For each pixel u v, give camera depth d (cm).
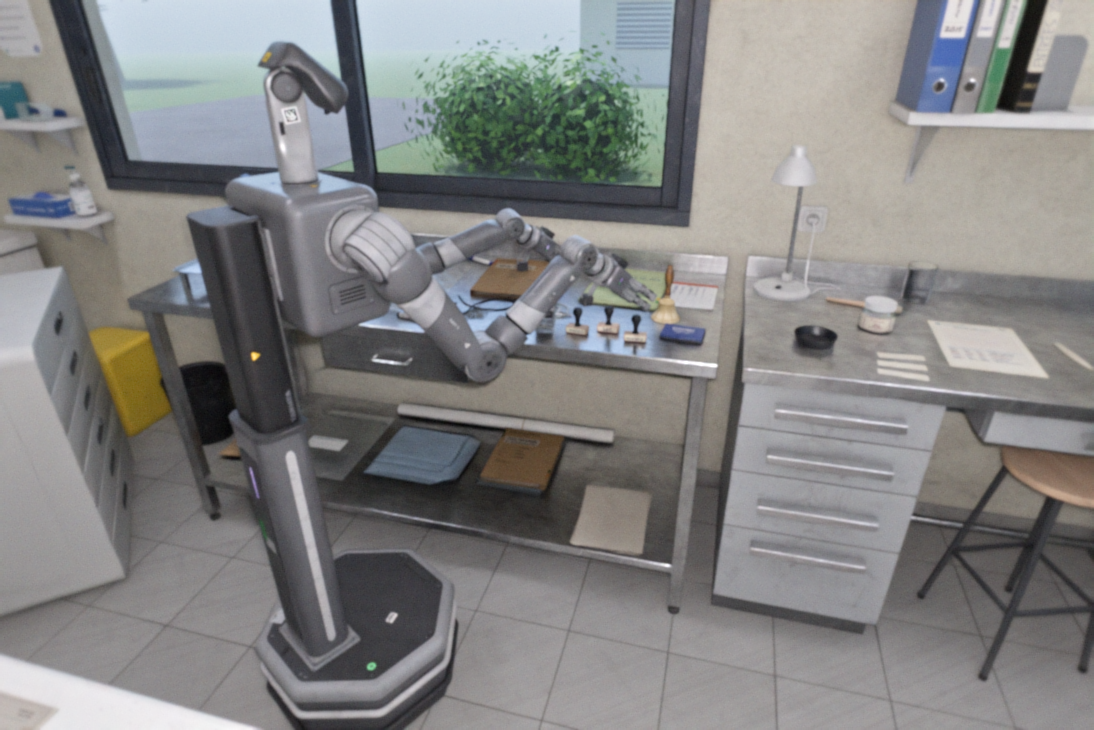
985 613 205.8
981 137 185.8
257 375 126.2
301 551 145.4
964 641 196.5
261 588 216.4
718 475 258.4
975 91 157.8
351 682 156.0
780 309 193.1
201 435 287.4
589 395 258.6
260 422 130.8
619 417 259.5
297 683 155.9
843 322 184.4
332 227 119.0
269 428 131.8
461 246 165.9
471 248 167.1
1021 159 185.6
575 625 202.4
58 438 189.3
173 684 184.8
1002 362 161.8
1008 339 173.7
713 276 218.8
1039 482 164.7
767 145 201.2
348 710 158.6
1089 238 189.9
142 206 274.5
